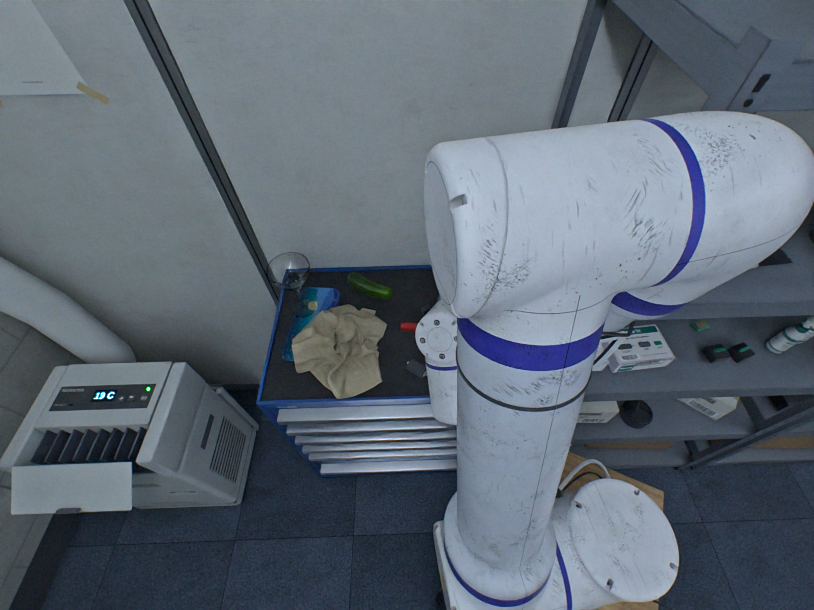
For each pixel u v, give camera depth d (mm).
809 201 247
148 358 1753
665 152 228
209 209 1089
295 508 1710
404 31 756
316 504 1719
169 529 1664
